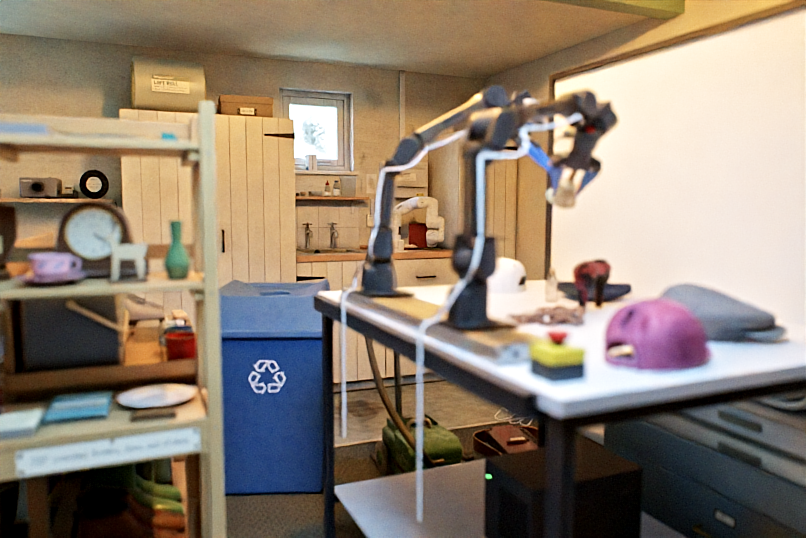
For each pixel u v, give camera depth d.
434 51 4.081
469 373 1.129
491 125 1.254
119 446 1.415
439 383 4.308
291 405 2.581
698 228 1.836
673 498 2.087
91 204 1.504
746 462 1.905
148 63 3.518
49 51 3.780
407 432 2.510
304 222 4.469
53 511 2.487
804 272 1.553
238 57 4.204
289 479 2.623
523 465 1.792
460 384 1.166
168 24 3.496
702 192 1.819
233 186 3.650
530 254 4.431
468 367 1.137
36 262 1.356
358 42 3.864
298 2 3.115
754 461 1.873
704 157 1.808
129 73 3.958
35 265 1.359
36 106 3.779
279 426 2.590
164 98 3.548
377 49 4.034
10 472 1.336
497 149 1.261
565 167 1.547
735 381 1.091
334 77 4.468
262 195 3.719
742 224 1.704
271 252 3.770
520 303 1.884
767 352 1.249
